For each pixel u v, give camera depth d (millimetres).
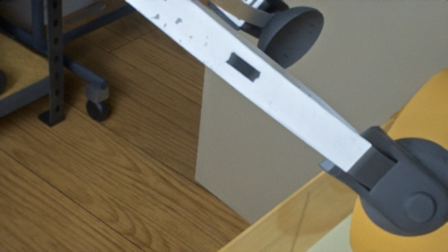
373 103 1263
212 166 1614
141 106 1842
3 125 1752
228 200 1615
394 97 1229
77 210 1580
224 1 397
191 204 1619
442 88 420
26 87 1658
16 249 1493
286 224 496
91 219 1565
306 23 458
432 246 402
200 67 1976
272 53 459
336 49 1279
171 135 1774
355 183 328
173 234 1554
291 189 1469
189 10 290
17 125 1756
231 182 1588
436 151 341
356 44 1247
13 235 1518
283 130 1431
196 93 1896
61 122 1776
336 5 1249
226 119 1533
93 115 1779
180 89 1902
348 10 1236
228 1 398
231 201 1609
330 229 496
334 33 1271
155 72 1945
